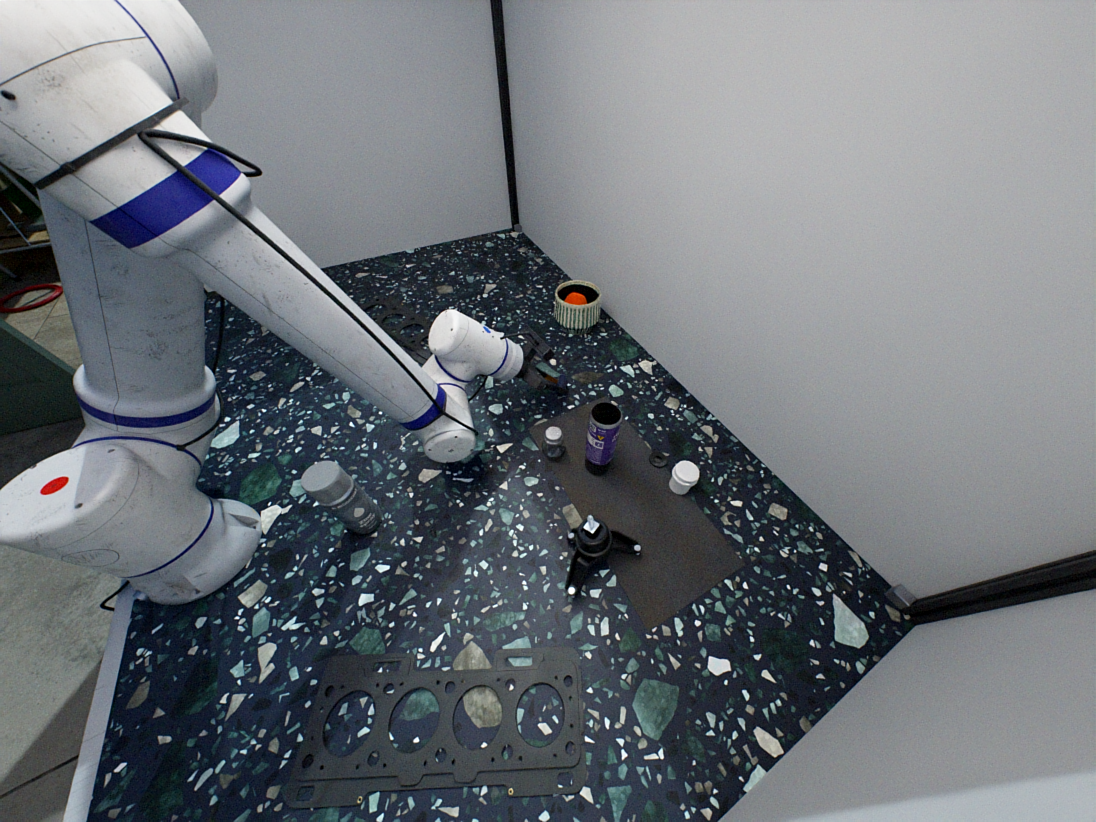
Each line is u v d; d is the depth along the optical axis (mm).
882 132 476
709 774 524
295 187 1240
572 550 731
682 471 768
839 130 515
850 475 688
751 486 832
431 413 615
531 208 1511
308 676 592
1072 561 456
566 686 588
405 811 497
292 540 736
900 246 502
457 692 576
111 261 425
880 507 659
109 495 503
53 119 253
